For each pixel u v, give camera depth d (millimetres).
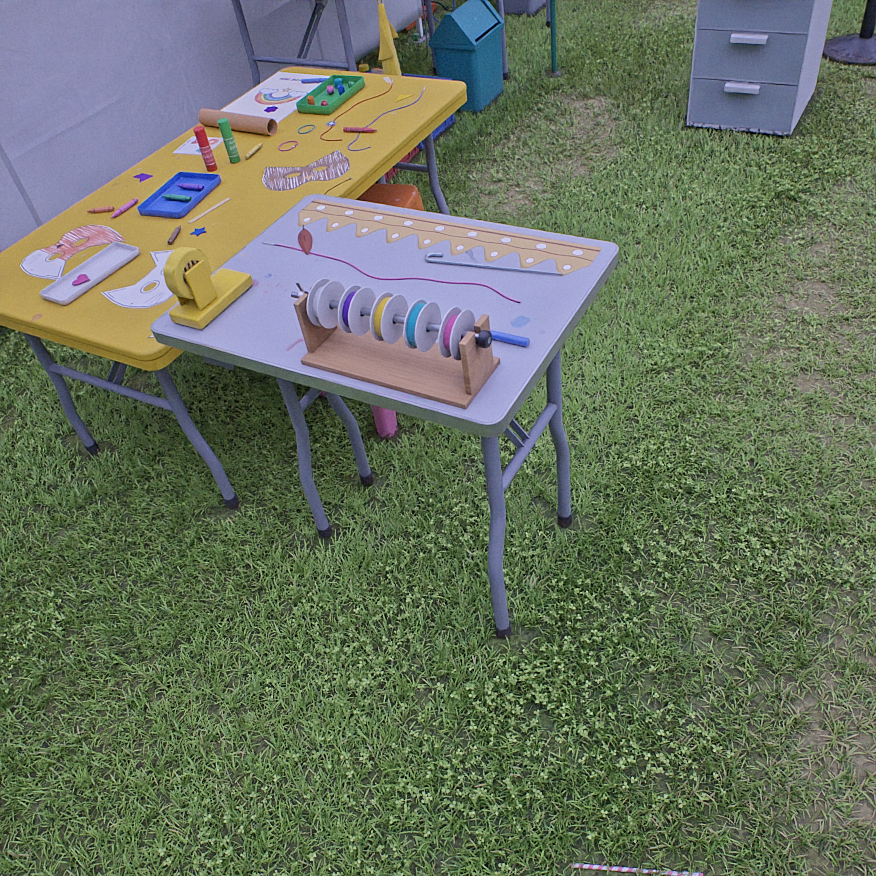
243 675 1501
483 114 3101
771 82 2612
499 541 1312
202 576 1663
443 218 1358
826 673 1372
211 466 1707
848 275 2141
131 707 1481
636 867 1195
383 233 1346
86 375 1725
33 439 2057
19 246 1726
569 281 1186
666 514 1647
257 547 1711
